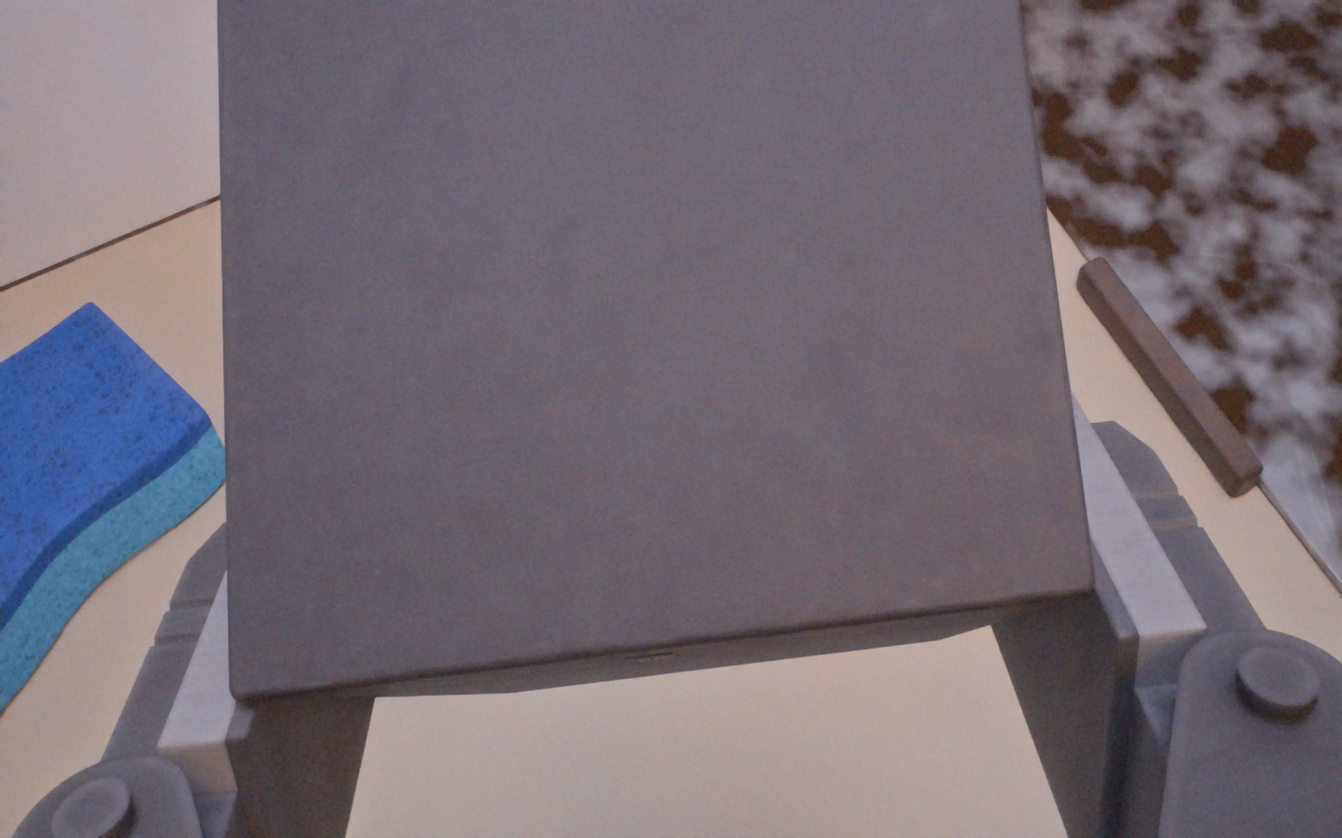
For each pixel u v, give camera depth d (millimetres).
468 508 89
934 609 85
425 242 92
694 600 86
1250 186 421
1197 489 364
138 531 369
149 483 362
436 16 95
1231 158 428
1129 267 406
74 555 356
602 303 90
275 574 90
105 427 366
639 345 90
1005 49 90
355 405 91
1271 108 440
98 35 397
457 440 90
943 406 87
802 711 335
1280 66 451
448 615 88
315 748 103
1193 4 472
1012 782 321
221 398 404
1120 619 89
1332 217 412
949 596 85
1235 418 372
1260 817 73
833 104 91
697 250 90
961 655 341
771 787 325
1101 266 399
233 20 97
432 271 92
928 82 90
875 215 89
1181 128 437
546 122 93
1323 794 74
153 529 372
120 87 411
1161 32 464
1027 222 88
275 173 95
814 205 90
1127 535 96
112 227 441
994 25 91
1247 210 415
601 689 342
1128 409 380
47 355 382
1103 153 433
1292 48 456
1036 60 461
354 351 92
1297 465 362
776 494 87
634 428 89
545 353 90
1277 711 78
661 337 89
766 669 342
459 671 87
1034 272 87
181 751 88
